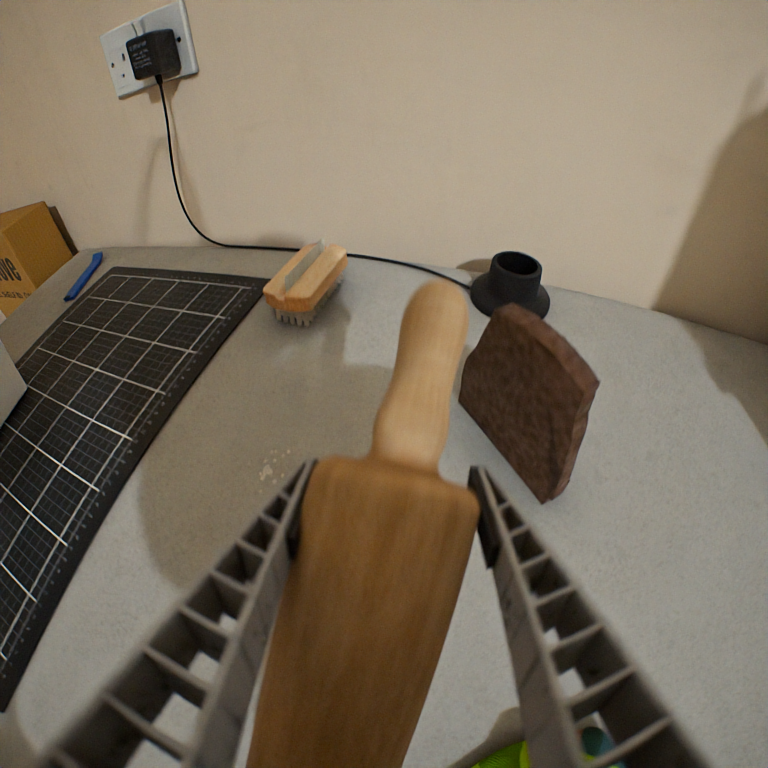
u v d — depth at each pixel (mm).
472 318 340
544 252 379
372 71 281
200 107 338
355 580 67
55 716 128
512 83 258
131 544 210
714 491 213
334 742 58
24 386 293
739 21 144
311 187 398
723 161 231
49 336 362
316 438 264
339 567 68
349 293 371
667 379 285
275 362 313
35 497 224
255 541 76
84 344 344
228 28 262
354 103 311
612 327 329
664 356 303
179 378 303
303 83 302
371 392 289
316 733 58
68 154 414
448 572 71
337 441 262
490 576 197
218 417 278
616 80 223
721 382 279
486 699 152
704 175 249
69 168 435
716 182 248
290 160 376
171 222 485
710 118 210
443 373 90
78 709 134
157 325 354
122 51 277
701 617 160
